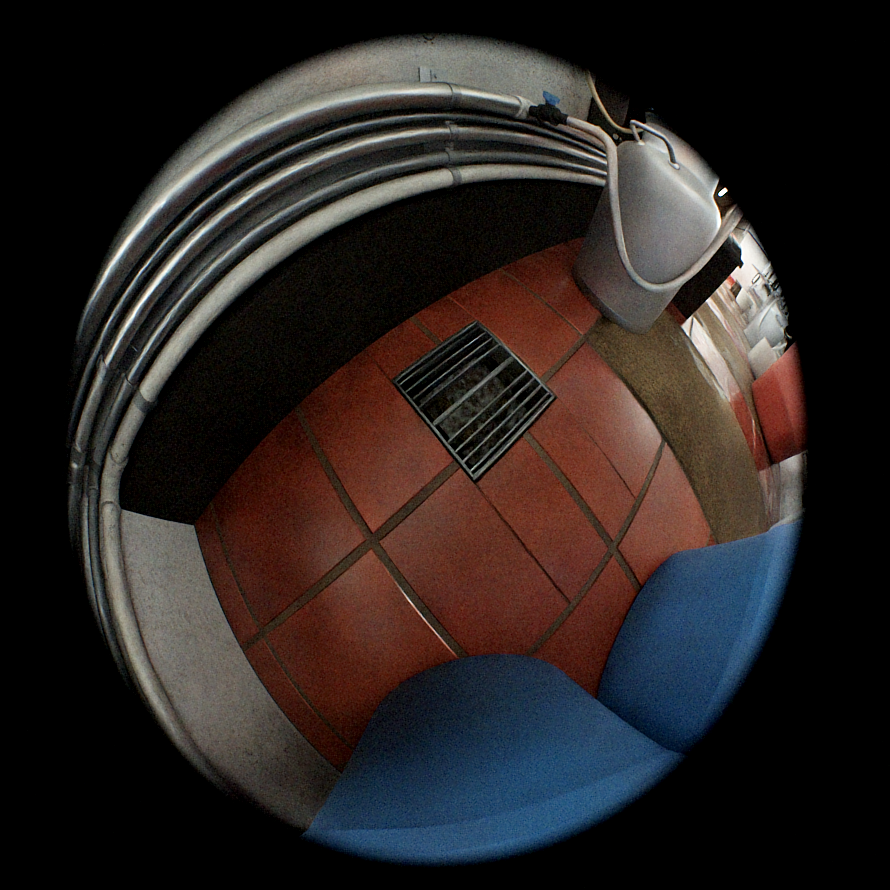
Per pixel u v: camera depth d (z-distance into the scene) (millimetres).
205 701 129
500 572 357
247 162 104
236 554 362
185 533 333
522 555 363
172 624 172
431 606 343
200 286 163
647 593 288
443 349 498
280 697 270
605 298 484
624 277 393
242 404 338
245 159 88
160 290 112
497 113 197
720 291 874
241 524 381
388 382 463
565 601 334
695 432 417
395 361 478
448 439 471
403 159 218
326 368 448
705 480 374
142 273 78
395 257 359
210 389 263
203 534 371
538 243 579
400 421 437
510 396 535
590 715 122
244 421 364
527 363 471
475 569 360
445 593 349
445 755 109
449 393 540
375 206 257
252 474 413
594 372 466
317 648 316
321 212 219
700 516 348
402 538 377
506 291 543
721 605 110
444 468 411
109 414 106
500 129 212
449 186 293
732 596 98
